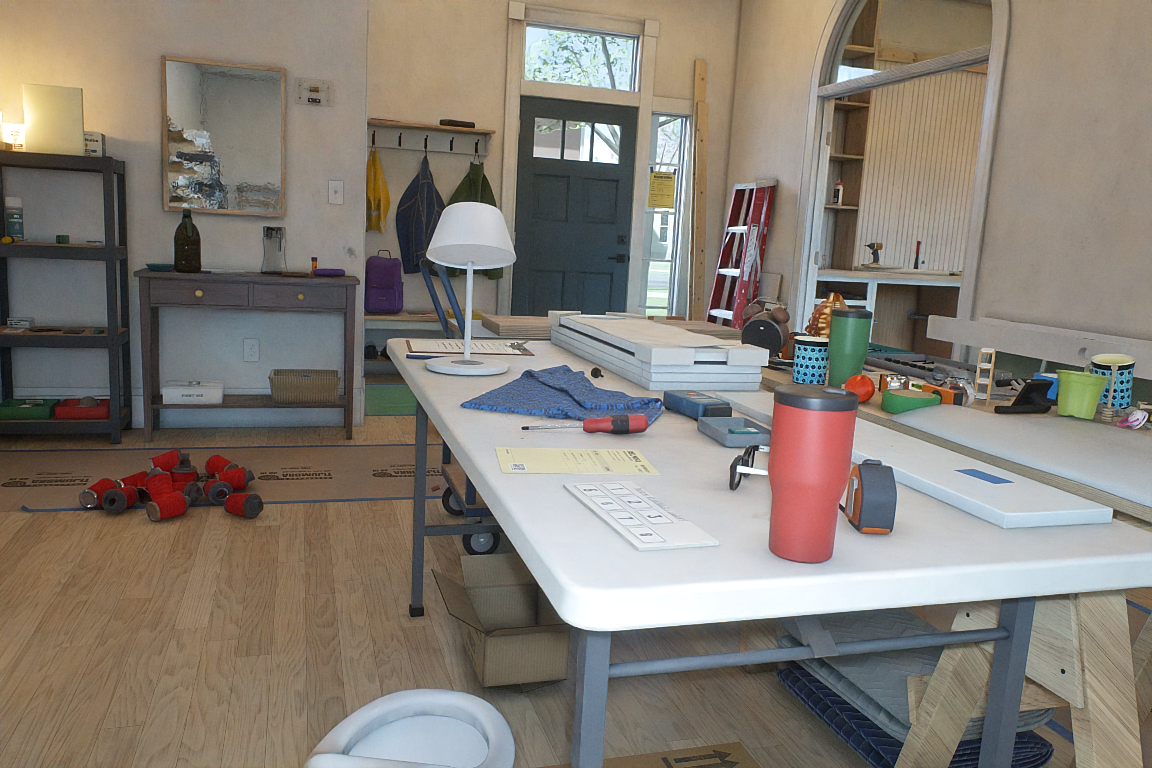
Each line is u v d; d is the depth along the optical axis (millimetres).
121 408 4388
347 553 2941
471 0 6220
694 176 6805
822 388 920
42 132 3921
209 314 4487
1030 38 4099
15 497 3309
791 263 6081
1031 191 4090
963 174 7632
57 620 2350
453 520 3332
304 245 4560
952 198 7642
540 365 2157
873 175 7381
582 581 828
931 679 1614
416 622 2459
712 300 6688
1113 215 3678
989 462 1385
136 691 2026
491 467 1207
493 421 1497
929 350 7570
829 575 882
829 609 883
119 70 4185
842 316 1853
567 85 6504
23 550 2811
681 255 7001
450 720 1536
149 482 3258
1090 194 3785
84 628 2314
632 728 1989
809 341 1929
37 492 3383
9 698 1968
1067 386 1710
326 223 4573
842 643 1105
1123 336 3631
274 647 2270
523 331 2867
